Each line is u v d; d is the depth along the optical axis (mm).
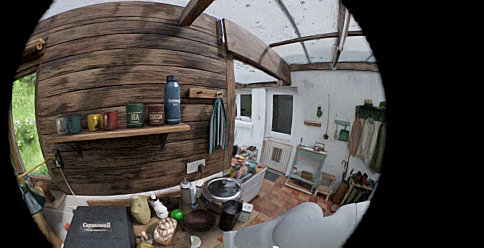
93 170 444
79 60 312
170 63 613
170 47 591
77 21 197
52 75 214
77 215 209
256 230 135
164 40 561
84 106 393
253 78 2080
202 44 692
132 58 494
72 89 328
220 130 808
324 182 1010
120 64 466
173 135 694
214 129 772
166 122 557
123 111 527
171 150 700
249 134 2993
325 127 1140
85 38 288
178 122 571
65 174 316
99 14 271
